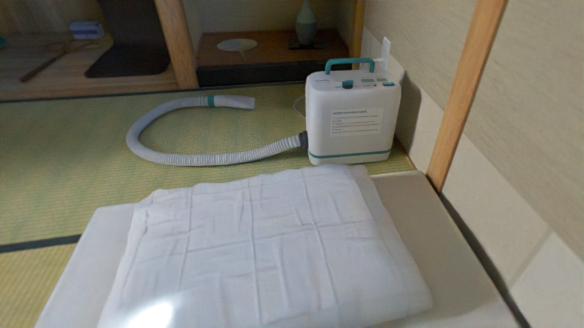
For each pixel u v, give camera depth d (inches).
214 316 20.59
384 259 23.88
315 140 40.90
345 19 72.48
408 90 44.06
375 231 26.07
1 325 27.22
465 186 32.85
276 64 63.22
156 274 22.32
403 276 23.40
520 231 25.84
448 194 36.29
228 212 27.06
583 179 20.17
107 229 31.43
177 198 28.48
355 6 59.29
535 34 22.65
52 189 39.73
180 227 26.12
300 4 77.03
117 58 70.84
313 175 30.86
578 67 19.80
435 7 35.19
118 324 19.97
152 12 74.45
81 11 81.70
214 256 23.54
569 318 22.21
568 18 20.15
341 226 26.14
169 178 41.76
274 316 20.78
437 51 35.70
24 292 29.45
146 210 27.79
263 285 21.86
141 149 44.01
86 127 50.57
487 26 26.71
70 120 52.04
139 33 75.88
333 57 67.17
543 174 23.11
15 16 79.91
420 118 41.34
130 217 32.58
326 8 78.76
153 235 25.57
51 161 43.90
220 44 71.48
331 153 42.30
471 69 29.35
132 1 72.74
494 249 29.23
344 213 27.49
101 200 38.44
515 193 25.99
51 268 31.34
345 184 30.41
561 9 20.56
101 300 25.84
